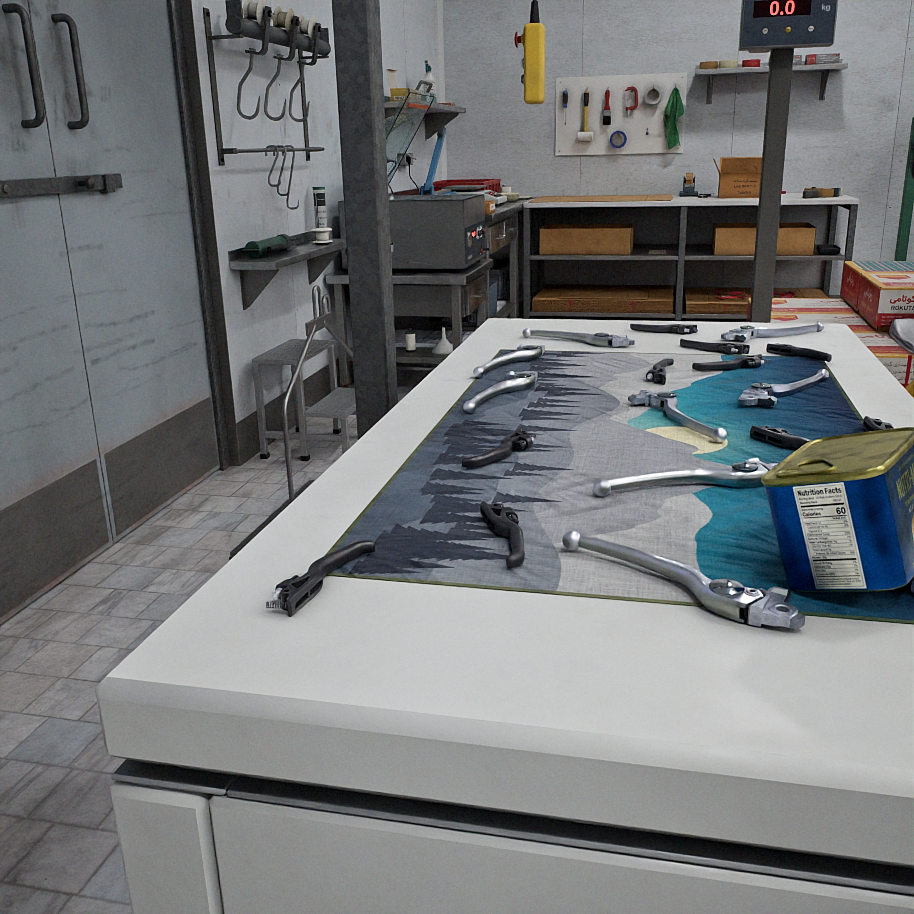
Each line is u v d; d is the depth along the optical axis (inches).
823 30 98.64
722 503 32.71
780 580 26.90
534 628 24.65
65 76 102.23
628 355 55.84
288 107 155.56
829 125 232.09
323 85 170.32
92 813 68.90
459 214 168.88
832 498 24.52
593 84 241.03
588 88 241.62
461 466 37.19
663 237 249.77
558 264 258.47
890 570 24.21
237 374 141.91
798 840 19.48
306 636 24.55
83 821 68.10
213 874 23.94
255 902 23.70
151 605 100.49
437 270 177.02
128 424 117.64
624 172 246.71
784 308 157.13
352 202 58.07
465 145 253.84
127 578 107.05
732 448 38.51
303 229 164.47
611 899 21.09
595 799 20.31
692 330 62.01
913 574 24.73
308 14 161.89
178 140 126.03
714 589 24.88
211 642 24.37
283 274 156.90
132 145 115.46
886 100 227.50
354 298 60.08
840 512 24.49
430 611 25.70
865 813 18.92
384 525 31.56
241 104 138.77
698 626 24.54
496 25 242.25
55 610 99.93
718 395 46.57
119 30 111.60
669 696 21.48
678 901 20.68
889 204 234.74
